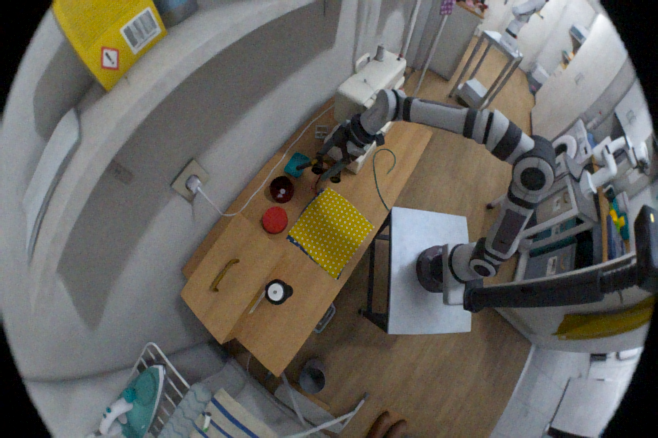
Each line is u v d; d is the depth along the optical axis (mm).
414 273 694
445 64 1820
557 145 1118
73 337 204
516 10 714
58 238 73
